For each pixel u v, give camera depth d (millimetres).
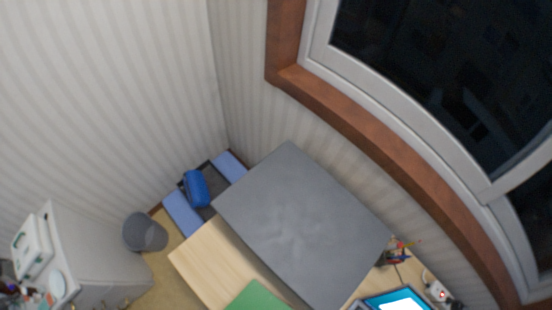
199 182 1070
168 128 914
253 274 523
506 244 296
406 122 470
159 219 1269
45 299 302
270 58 562
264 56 584
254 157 1215
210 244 557
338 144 599
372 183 580
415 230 527
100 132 619
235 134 1214
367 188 612
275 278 520
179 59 698
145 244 1164
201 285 497
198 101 947
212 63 839
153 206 1225
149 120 791
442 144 407
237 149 1364
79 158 591
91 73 449
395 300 372
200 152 1254
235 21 556
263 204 475
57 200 569
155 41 562
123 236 953
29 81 258
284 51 537
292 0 397
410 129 473
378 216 648
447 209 393
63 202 605
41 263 359
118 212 974
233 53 689
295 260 415
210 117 1101
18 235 305
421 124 433
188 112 947
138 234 1123
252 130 1000
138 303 969
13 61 164
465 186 394
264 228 448
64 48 311
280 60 556
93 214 811
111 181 811
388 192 544
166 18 524
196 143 1163
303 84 567
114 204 913
